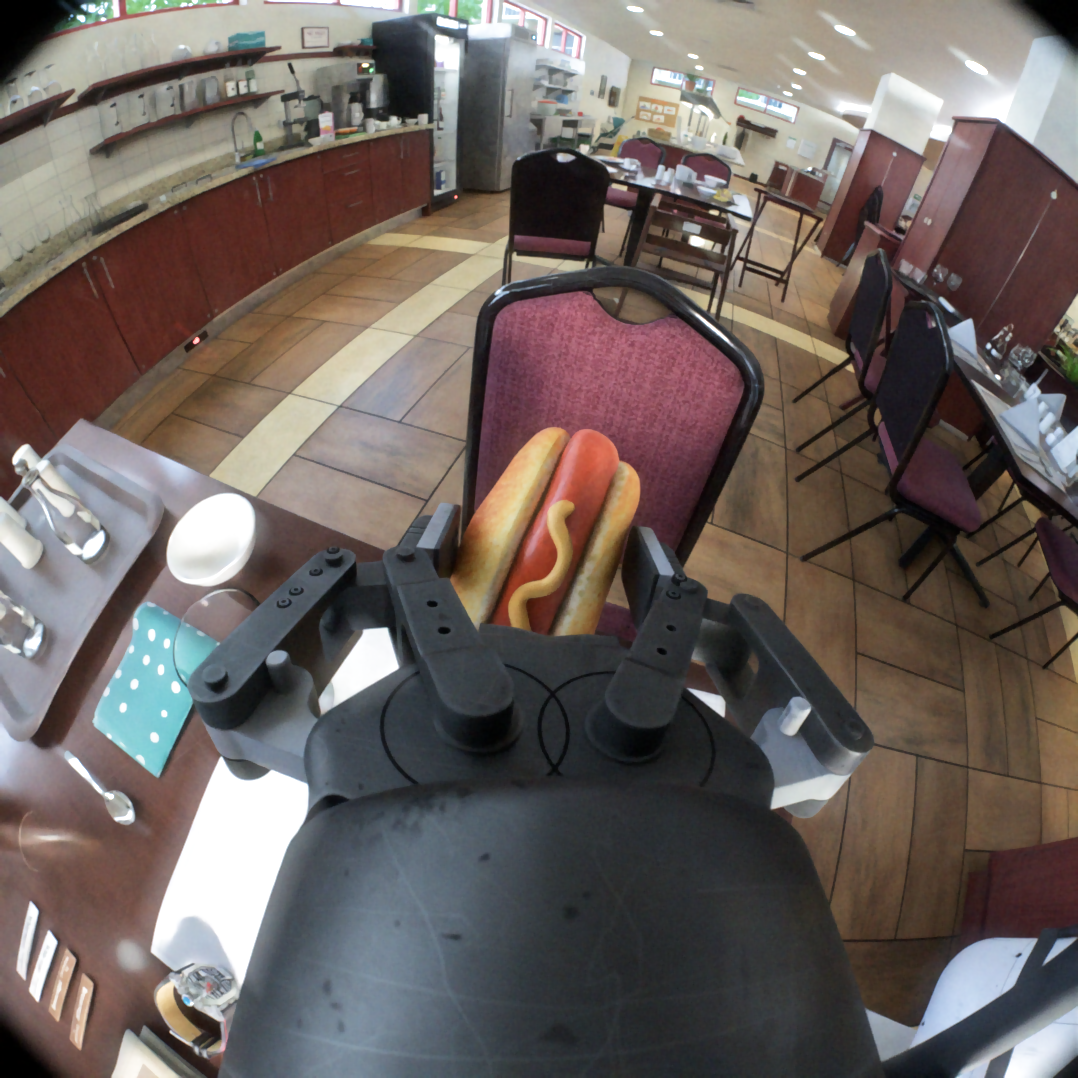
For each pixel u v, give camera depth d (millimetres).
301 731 68
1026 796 951
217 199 1432
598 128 7471
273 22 1169
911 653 1281
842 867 881
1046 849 581
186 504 436
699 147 2966
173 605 365
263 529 429
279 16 1161
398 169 2569
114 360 1339
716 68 5714
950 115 2292
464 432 1615
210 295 1734
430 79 2202
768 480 1660
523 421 610
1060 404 1071
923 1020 156
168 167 1355
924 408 892
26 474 253
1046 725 1121
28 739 242
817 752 77
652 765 67
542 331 518
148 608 339
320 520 1335
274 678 72
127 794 254
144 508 411
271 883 249
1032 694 1206
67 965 128
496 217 3301
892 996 626
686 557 703
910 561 1474
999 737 1098
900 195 3223
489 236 2946
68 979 120
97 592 352
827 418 2006
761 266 2968
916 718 1141
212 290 1730
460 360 1882
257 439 1513
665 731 67
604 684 84
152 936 189
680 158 3081
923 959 679
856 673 1224
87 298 1051
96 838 220
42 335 909
